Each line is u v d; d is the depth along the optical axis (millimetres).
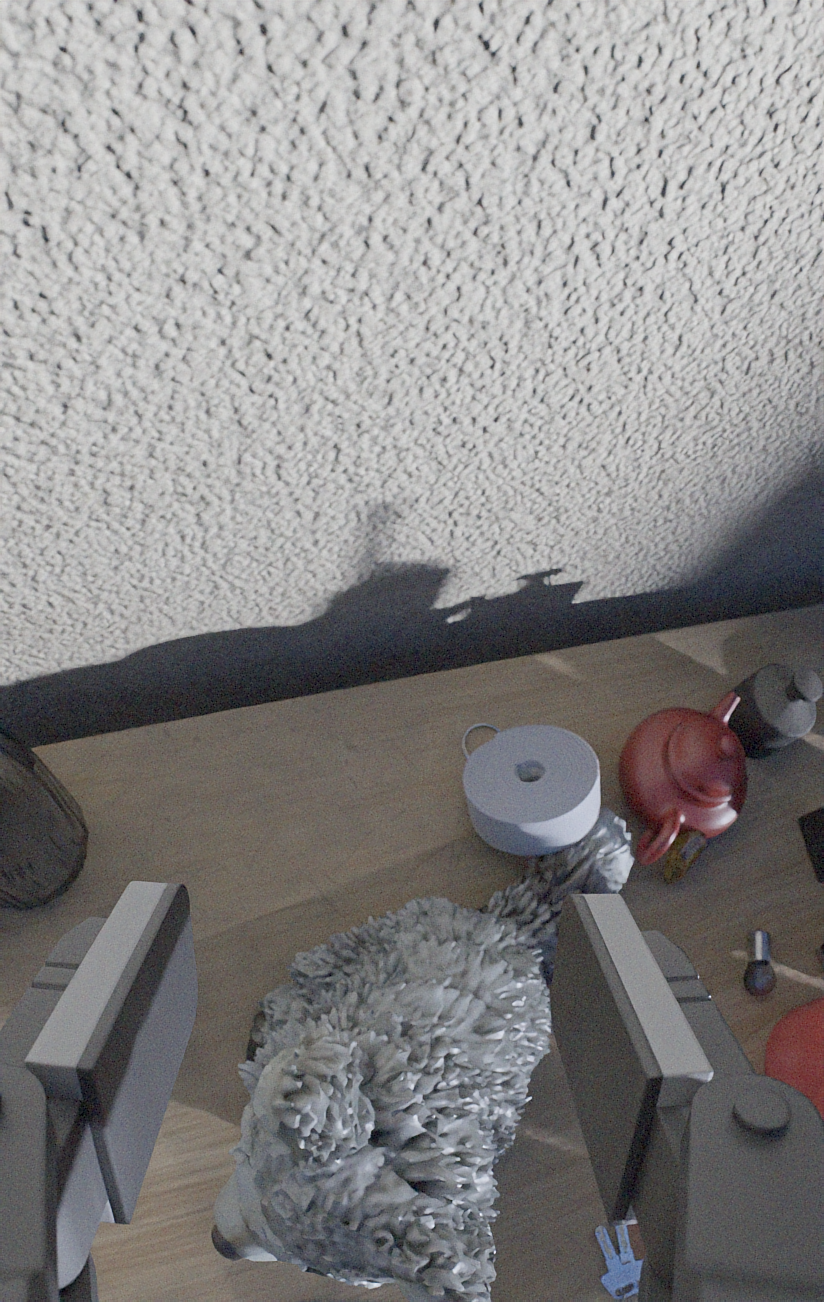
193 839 444
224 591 428
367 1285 242
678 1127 63
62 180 184
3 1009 376
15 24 141
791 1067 437
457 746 513
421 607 527
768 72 210
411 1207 230
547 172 234
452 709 523
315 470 355
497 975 362
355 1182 229
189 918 97
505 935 399
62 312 226
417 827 484
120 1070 67
